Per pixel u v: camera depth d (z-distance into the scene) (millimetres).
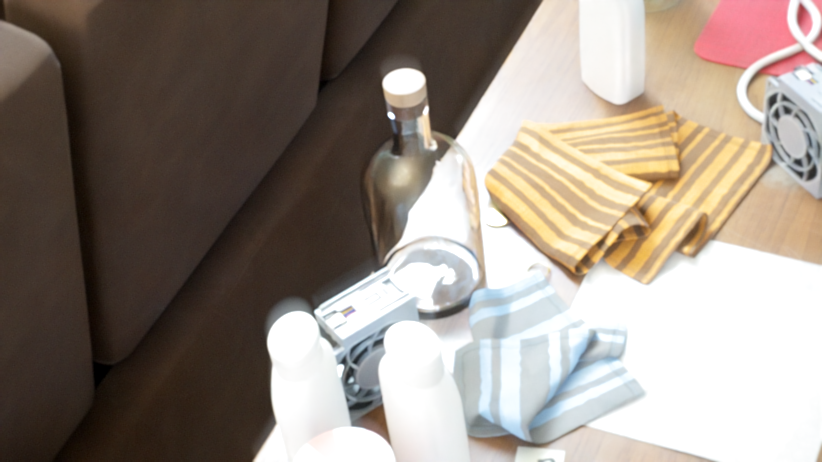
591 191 1198
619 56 1261
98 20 1200
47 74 1145
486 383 1055
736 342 1074
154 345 1608
